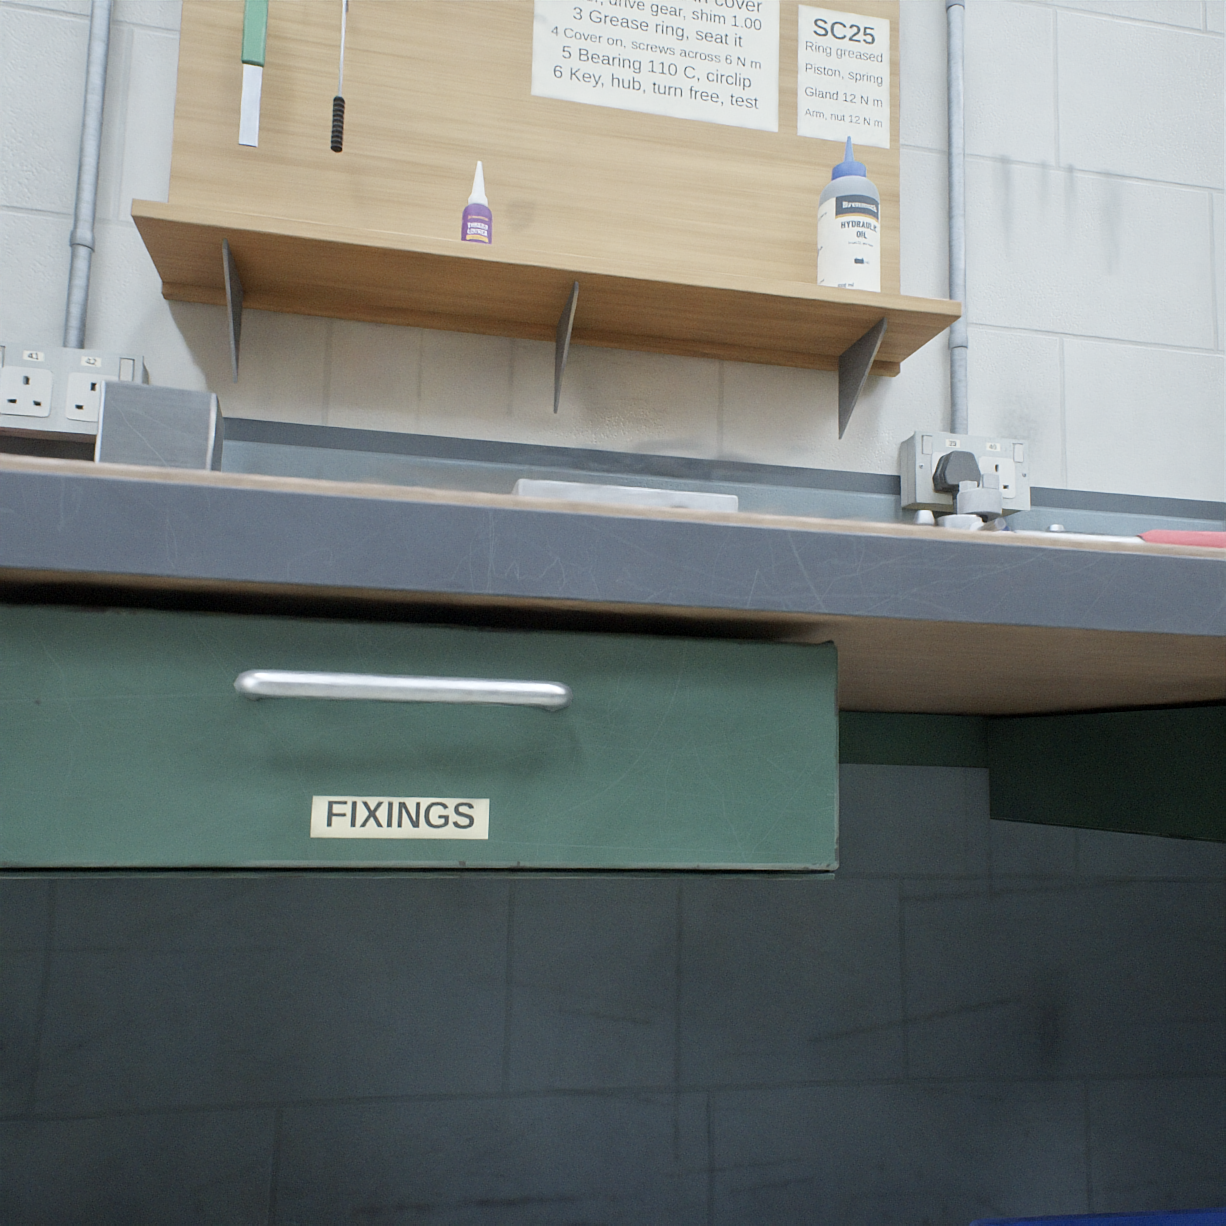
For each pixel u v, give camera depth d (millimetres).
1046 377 1363
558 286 1112
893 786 1252
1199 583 487
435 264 1070
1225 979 1308
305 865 425
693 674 467
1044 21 1429
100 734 415
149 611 425
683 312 1167
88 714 415
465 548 421
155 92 1176
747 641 474
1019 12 1423
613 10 1276
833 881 1222
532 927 1147
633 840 452
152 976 1066
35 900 1053
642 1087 1150
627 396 1245
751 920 1197
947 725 1213
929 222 1356
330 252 1052
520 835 443
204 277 1116
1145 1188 1253
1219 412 1410
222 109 1166
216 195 1153
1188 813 904
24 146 1141
